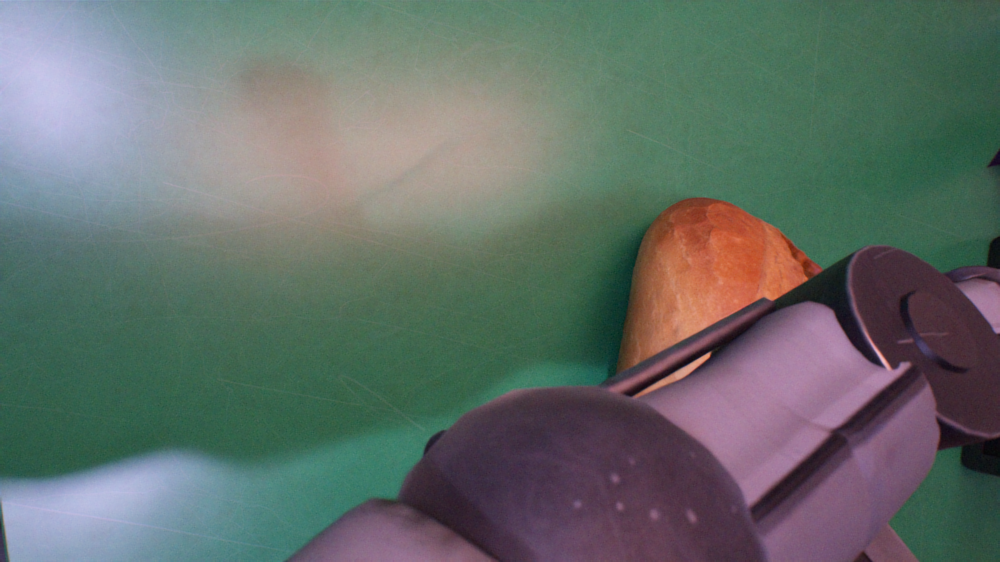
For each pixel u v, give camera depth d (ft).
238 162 0.683
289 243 0.696
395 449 0.721
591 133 0.846
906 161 1.063
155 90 0.659
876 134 1.042
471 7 0.796
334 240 0.714
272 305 0.685
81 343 0.619
